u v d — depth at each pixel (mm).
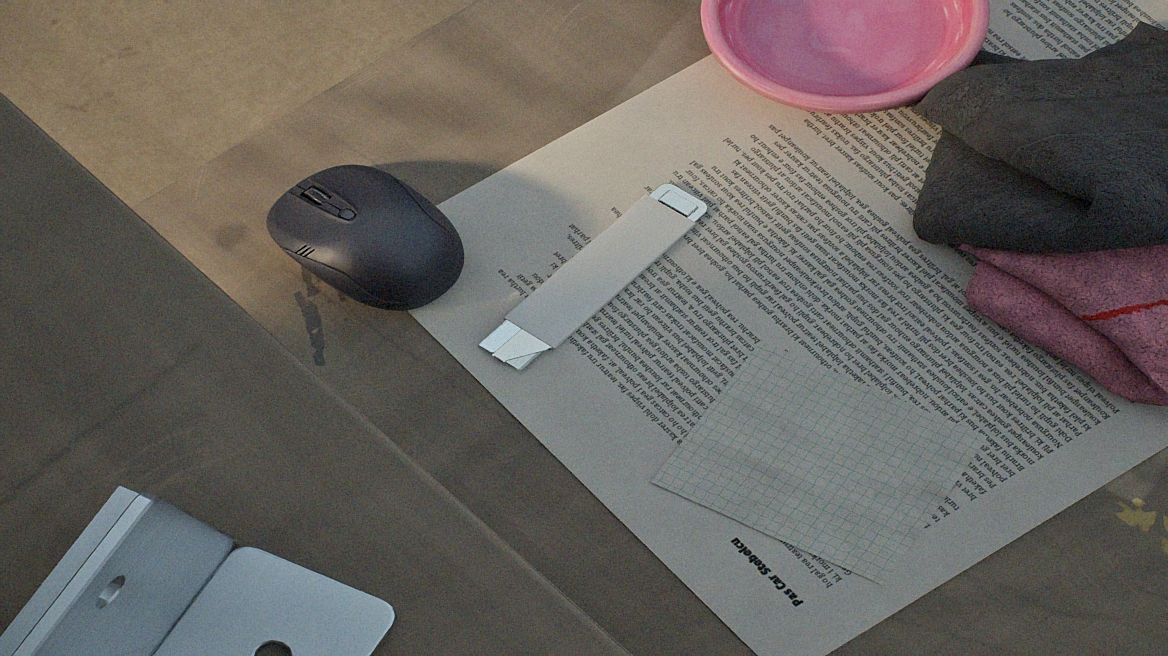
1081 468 819
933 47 889
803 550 813
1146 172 792
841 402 836
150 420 375
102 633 323
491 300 864
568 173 885
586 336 855
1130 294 809
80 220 392
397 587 359
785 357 845
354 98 908
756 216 872
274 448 371
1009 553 808
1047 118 825
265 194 891
